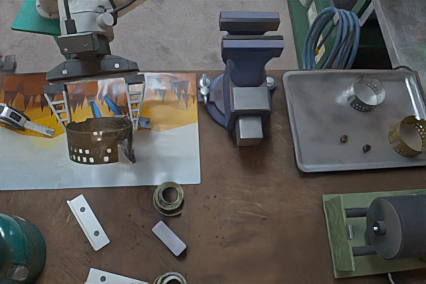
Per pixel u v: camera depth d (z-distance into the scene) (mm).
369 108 766
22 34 1854
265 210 691
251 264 652
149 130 729
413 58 935
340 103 788
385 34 980
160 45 1895
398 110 795
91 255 635
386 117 785
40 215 652
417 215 522
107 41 479
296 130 754
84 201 662
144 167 699
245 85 642
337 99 791
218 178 706
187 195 689
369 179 732
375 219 587
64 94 471
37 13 917
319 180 722
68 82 475
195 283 632
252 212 687
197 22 1970
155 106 749
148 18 1953
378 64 1823
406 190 711
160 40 1906
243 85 642
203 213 678
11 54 1804
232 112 628
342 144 752
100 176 685
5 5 1918
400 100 805
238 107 618
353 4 1535
